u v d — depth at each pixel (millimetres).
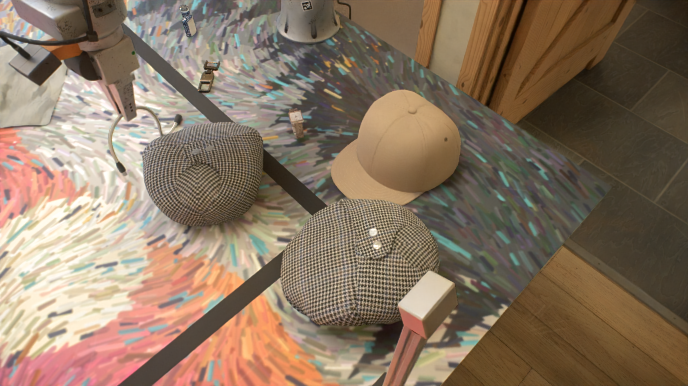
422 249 724
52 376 699
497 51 1455
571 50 1938
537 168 946
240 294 779
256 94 1049
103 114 1004
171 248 825
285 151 956
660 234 1760
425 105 884
